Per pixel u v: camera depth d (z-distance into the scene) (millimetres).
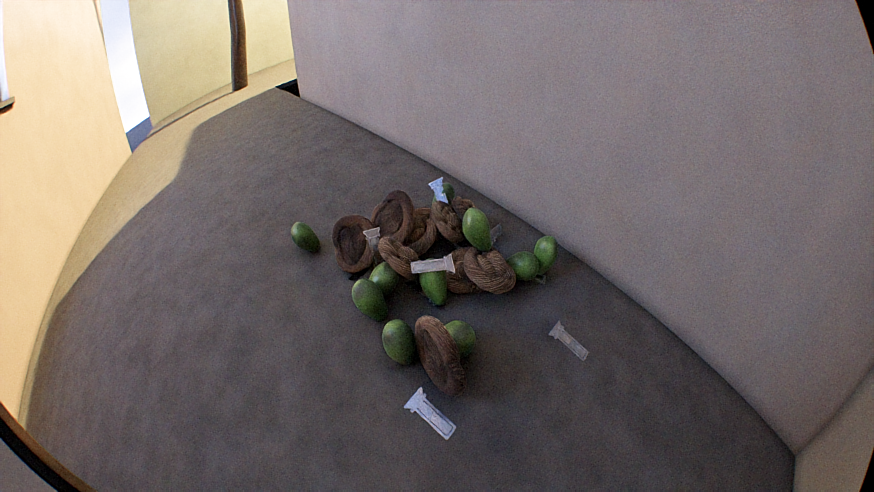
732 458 266
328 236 863
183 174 1432
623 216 590
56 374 342
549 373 527
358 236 746
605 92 513
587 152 615
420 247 754
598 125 562
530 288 688
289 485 386
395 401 510
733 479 233
